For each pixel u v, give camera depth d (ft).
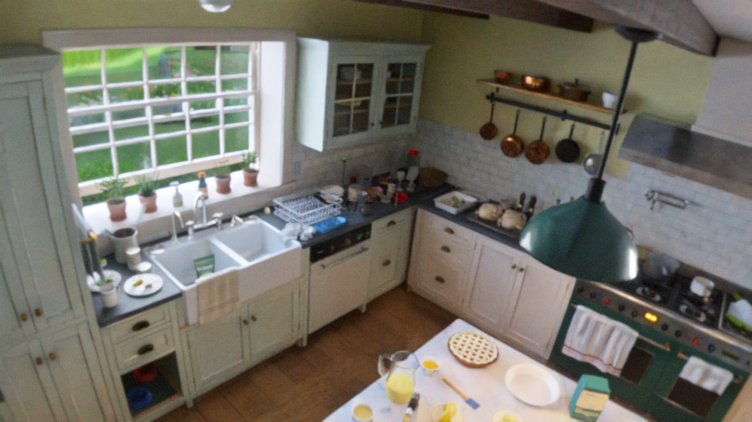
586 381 5.672
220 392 9.319
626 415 5.923
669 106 9.388
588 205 3.896
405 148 14.738
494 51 11.912
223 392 9.331
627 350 9.043
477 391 6.215
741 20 4.564
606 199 10.885
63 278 6.038
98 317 6.701
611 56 9.961
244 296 8.815
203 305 8.081
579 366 10.127
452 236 11.892
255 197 10.708
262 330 9.688
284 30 9.634
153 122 9.164
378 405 5.832
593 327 9.408
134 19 7.299
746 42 7.333
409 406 5.283
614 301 9.221
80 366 6.654
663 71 9.286
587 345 9.600
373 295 12.592
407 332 11.878
